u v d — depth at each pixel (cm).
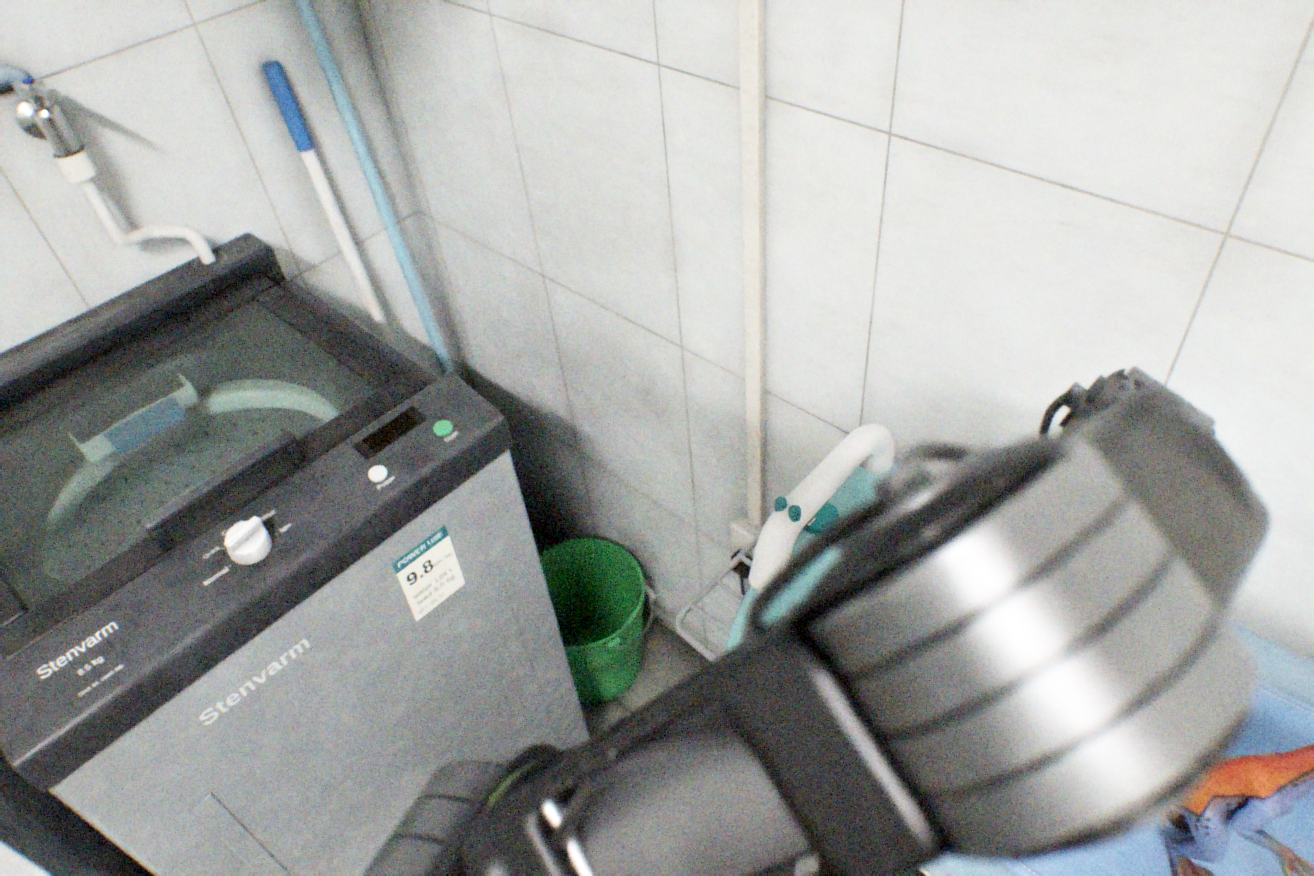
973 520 21.6
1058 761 20.3
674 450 145.8
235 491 96.8
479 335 173.0
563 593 183.8
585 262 132.9
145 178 125.4
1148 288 75.4
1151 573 21.4
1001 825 21.3
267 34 129.2
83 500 115.7
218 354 120.7
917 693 21.9
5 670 82.2
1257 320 70.7
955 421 99.2
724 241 109.0
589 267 132.9
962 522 23.3
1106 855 71.3
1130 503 22.9
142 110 121.4
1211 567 26.1
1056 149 74.2
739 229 105.9
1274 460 76.2
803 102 89.2
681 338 126.7
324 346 114.4
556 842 31.7
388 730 114.4
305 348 118.6
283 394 123.9
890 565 22.1
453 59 127.1
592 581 183.8
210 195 133.0
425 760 123.4
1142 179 70.8
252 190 137.4
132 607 86.8
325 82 138.6
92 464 116.6
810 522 89.6
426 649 113.0
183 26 120.7
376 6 133.2
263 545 90.2
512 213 139.4
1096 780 20.1
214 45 124.6
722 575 96.3
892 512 23.6
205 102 126.9
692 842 29.2
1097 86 69.2
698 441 139.1
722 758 28.3
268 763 100.7
